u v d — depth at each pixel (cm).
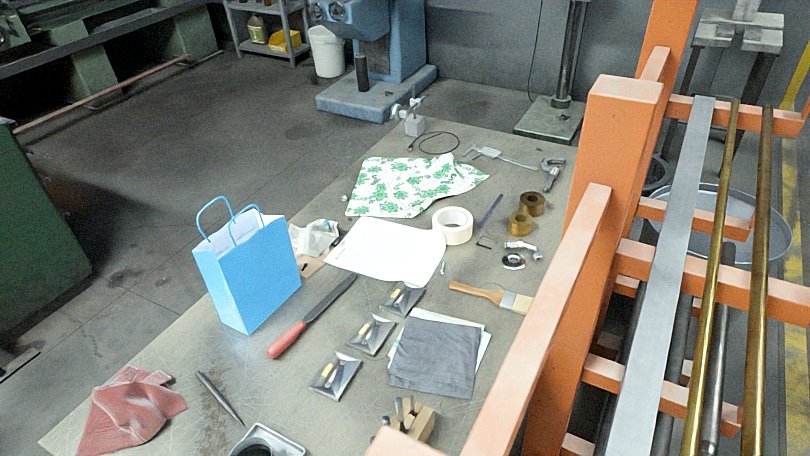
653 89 80.3
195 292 255.0
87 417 101.8
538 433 141.3
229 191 323.4
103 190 330.9
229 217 302.1
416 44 411.6
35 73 448.5
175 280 262.4
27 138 391.7
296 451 94.2
